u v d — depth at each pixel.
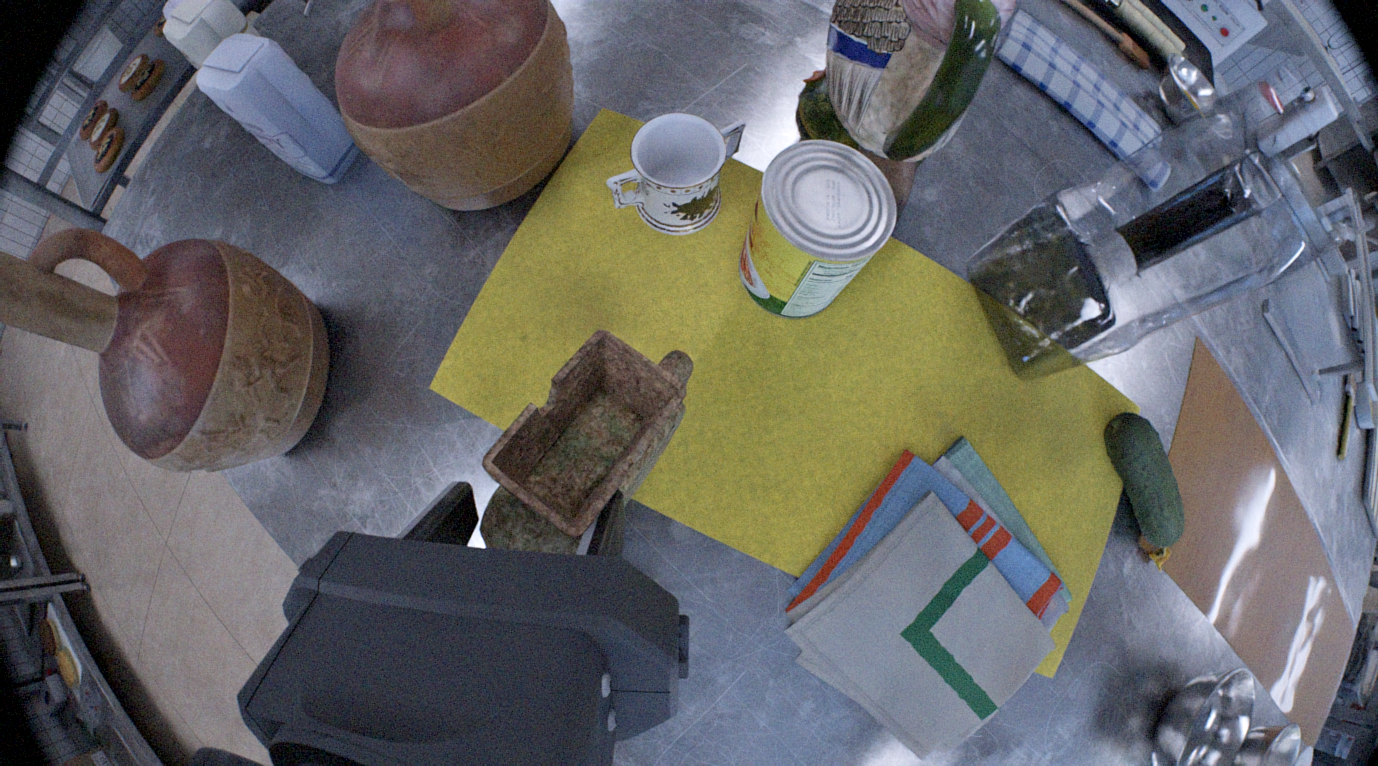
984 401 0.338
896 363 0.336
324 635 0.086
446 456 0.313
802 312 0.321
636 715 0.115
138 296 0.153
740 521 0.318
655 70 0.357
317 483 0.303
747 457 0.323
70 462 0.991
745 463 0.322
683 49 0.362
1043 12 0.411
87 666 0.719
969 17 0.171
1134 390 0.353
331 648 0.083
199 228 0.317
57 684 0.651
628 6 0.366
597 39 0.359
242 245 0.319
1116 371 0.353
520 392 0.318
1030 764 0.309
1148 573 0.335
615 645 0.103
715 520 0.317
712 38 0.365
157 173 0.320
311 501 0.301
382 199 0.331
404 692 0.078
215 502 1.060
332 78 0.343
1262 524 0.351
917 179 0.359
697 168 0.334
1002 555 0.306
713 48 0.363
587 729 0.083
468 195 0.289
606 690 0.097
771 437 0.325
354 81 0.190
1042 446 0.337
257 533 1.064
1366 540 0.376
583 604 0.105
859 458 0.327
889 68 0.245
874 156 0.303
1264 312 0.383
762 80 0.362
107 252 0.127
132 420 0.157
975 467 0.321
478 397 0.316
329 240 0.324
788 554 0.317
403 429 0.313
